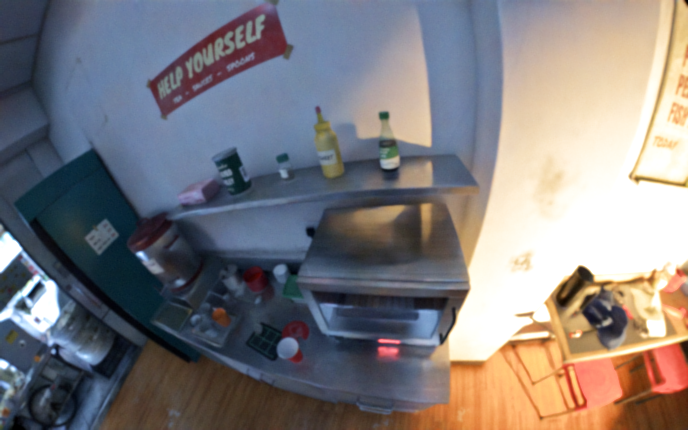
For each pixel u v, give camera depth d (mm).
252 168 774
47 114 805
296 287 930
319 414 1209
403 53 377
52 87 622
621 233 328
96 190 973
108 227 1070
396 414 1067
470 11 237
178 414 1360
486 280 608
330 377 673
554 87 194
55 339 1265
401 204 694
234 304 1068
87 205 925
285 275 1045
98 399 1522
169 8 366
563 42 126
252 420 1261
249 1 352
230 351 856
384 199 703
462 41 299
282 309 964
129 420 1322
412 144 542
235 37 436
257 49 457
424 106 455
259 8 365
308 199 544
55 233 742
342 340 770
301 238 966
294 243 1004
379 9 313
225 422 1273
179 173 898
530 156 314
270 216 927
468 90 378
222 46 461
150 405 1446
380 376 624
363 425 1078
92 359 1601
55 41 395
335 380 660
